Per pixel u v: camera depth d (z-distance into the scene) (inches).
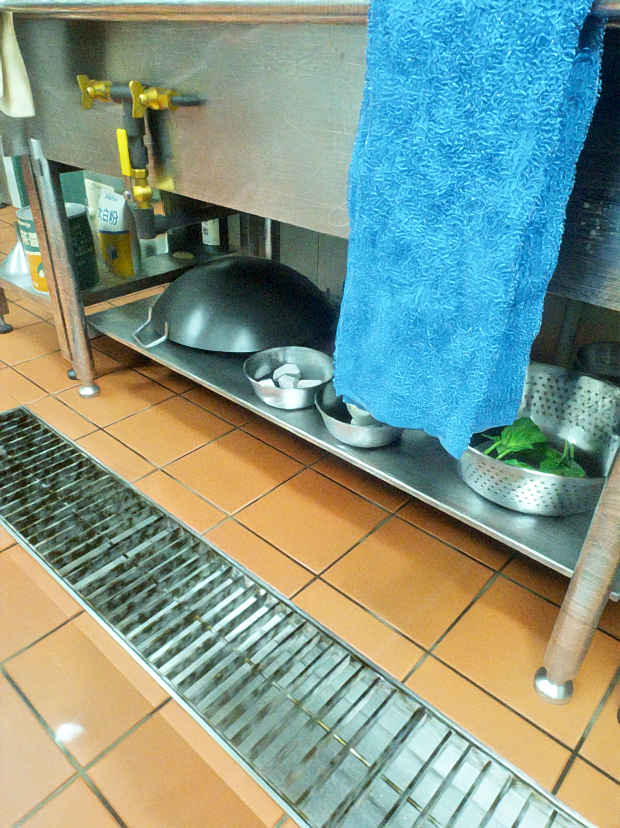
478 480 31.82
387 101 19.11
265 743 28.70
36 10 31.10
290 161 28.93
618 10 15.11
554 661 29.30
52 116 41.13
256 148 30.05
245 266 49.31
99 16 30.60
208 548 38.98
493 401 23.15
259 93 28.63
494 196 17.96
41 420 51.14
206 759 27.70
